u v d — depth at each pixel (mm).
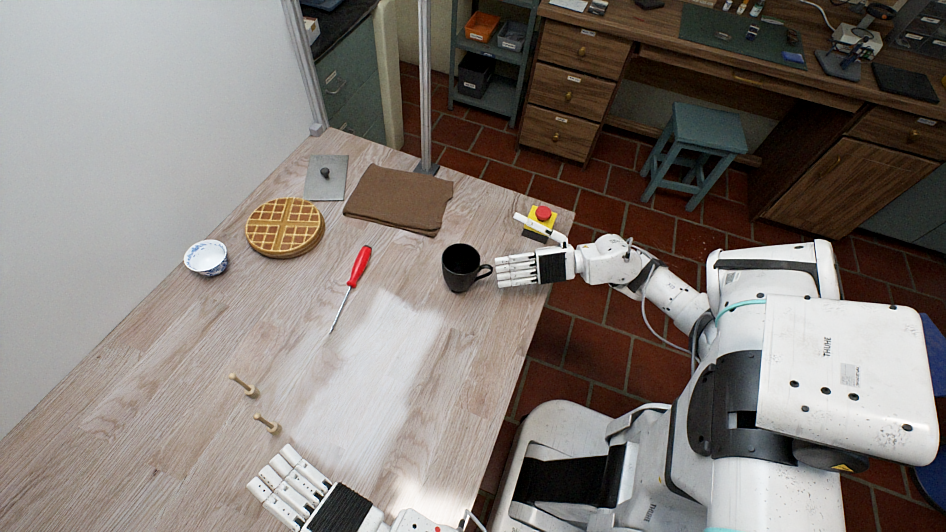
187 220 930
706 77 2222
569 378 1667
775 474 358
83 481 705
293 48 1042
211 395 799
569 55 1855
